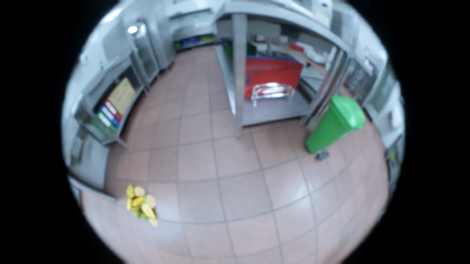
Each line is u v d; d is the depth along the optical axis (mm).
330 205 438
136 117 1012
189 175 659
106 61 482
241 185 622
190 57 2079
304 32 469
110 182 508
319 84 959
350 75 1187
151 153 745
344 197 429
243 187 614
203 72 1472
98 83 295
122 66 599
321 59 1965
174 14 1639
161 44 1162
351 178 503
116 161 663
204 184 627
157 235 357
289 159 700
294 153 723
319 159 672
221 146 781
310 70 1200
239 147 773
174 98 1138
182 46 2599
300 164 670
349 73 1194
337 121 390
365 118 926
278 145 769
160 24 905
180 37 2141
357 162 569
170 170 673
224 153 750
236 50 296
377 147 558
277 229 430
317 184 564
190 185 620
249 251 348
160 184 605
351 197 396
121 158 691
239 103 515
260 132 838
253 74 590
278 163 691
